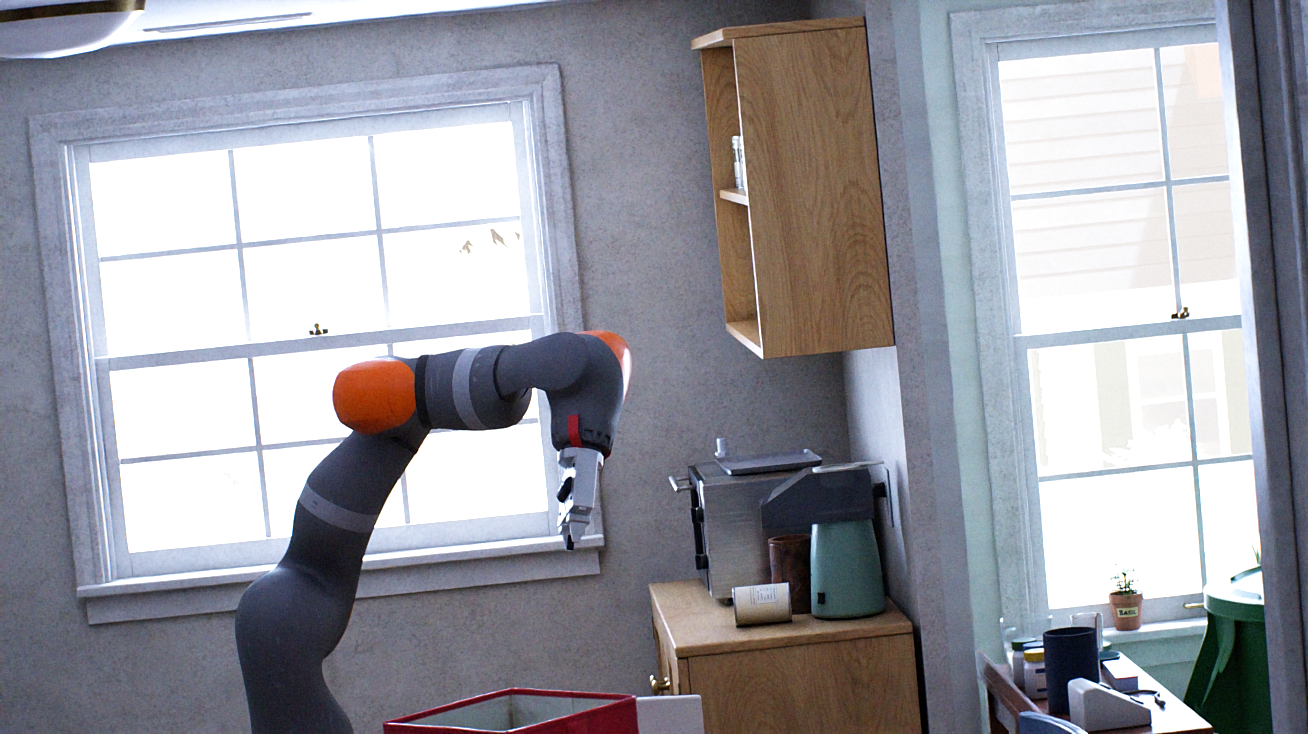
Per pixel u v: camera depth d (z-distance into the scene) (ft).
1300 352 4.815
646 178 24.244
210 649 24.277
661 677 23.987
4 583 24.155
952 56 24.305
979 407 24.502
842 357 24.369
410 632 24.358
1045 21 24.312
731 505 22.603
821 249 21.076
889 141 21.040
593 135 24.201
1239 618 21.242
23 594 24.168
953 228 24.404
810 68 20.996
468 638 24.386
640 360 24.329
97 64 23.950
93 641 24.222
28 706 24.224
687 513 24.423
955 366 24.471
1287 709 4.964
